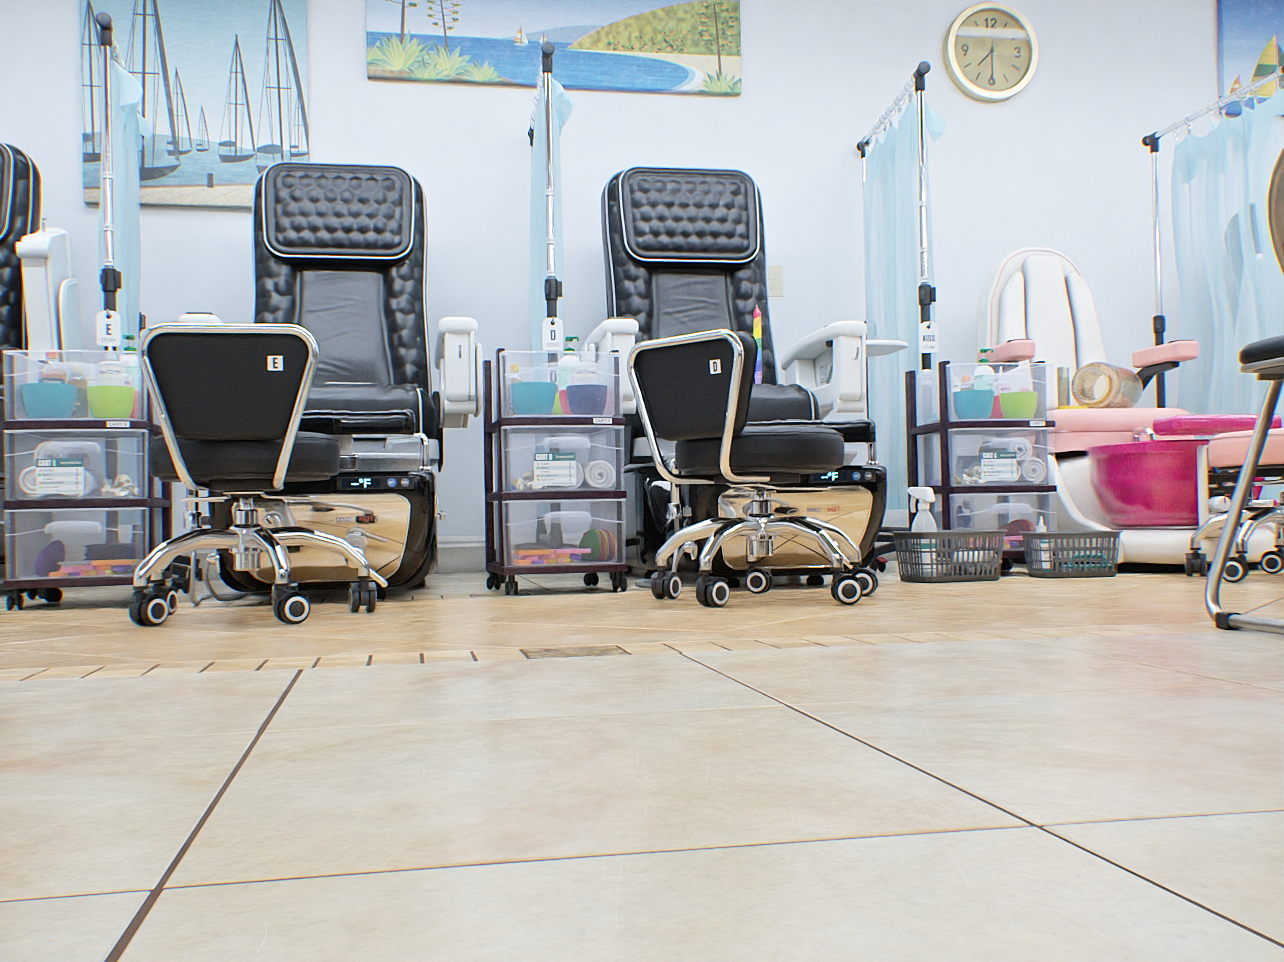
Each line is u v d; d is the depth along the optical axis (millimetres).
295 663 1836
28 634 2428
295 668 1776
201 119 4564
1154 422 3779
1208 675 1524
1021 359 4314
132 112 3894
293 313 4158
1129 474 3825
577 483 3338
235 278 4605
